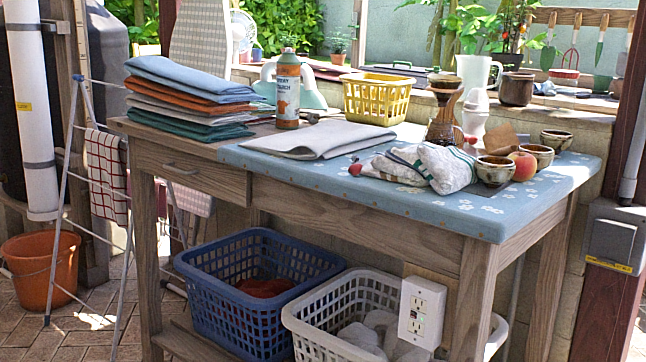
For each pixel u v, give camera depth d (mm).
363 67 3304
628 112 1285
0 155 2476
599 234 1285
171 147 1404
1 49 2273
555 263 1382
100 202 1945
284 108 1500
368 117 1552
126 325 2136
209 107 1341
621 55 2754
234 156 1249
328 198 1177
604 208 1290
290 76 1474
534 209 982
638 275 1277
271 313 1644
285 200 1261
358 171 1086
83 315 2186
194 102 1380
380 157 1066
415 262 1070
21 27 1941
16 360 1899
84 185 2258
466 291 1001
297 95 1503
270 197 1290
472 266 983
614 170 1329
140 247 1685
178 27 2138
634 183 1268
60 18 2062
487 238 899
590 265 1411
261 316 1528
